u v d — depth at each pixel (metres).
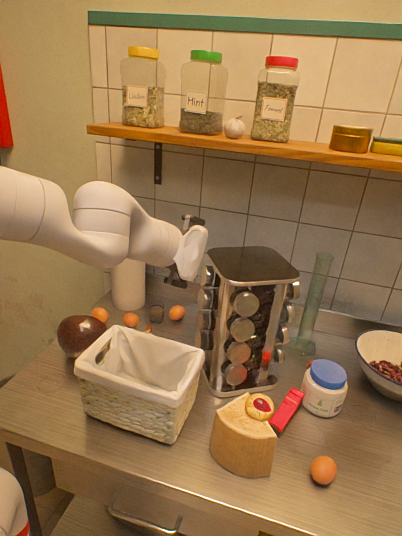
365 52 0.799
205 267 0.805
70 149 1.110
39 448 0.703
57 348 0.943
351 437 0.765
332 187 0.940
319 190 0.952
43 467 1.337
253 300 0.713
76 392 0.814
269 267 0.769
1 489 0.395
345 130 0.734
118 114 1.015
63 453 0.687
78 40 0.964
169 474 0.657
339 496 0.646
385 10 0.764
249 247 0.864
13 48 1.023
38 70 1.030
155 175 1.056
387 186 0.903
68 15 0.944
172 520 0.700
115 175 1.099
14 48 1.022
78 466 0.692
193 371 0.703
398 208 0.917
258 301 0.718
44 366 0.879
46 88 1.047
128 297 1.107
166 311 1.146
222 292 0.746
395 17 0.764
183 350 0.770
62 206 0.358
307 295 1.092
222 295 0.747
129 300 1.113
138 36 0.914
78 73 1.002
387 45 0.783
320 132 0.892
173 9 0.872
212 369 0.853
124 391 0.670
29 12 0.968
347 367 0.971
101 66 0.971
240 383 0.811
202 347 0.886
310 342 1.060
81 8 0.928
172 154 1.021
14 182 0.321
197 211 1.074
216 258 0.789
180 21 0.871
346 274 1.030
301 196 0.971
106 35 0.934
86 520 1.167
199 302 0.855
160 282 1.202
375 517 0.618
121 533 1.142
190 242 0.555
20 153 1.166
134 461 0.674
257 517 0.604
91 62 0.974
